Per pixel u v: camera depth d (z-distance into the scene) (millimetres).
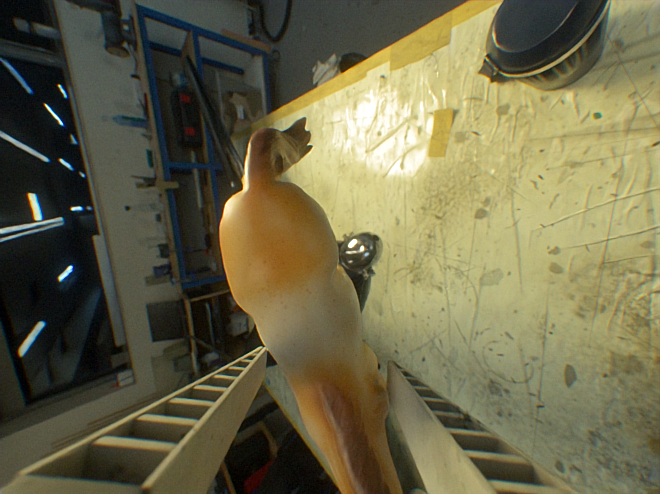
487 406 404
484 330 390
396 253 500
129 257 2026
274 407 1883
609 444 300
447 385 455
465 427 71
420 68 409
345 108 551
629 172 258
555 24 191
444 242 419
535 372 346
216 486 1835
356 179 556
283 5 2024
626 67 250
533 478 54
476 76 349
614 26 253
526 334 348
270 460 1972
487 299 380
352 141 549
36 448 1820
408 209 464
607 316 285
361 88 508
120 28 1557
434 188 419
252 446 2027
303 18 1857
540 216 317
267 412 1843
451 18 363
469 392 424
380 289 548
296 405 987
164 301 2219
